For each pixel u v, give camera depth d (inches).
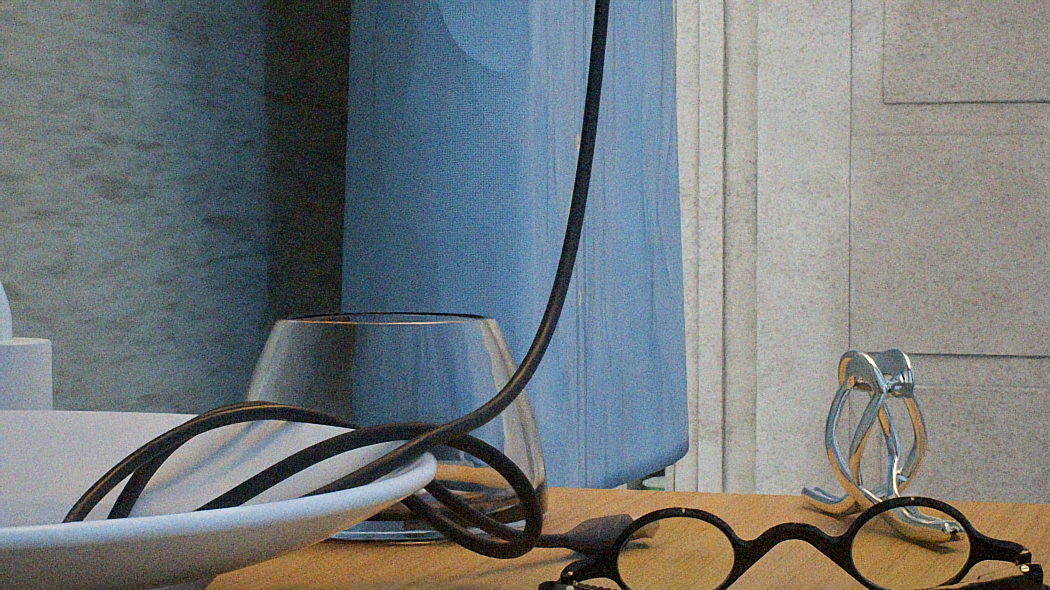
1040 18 101.91
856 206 104.58
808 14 104.94
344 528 21.21
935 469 103.95
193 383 47.24
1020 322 102.57
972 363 103.45
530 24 45.16
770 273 105.87
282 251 51.73
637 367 57.80
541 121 50.21
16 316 40.16
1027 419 102.66
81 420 27.60
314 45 53.46
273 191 51.19
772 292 105.87
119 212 43.93
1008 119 102.62
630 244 57.45
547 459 50.88
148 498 25.46
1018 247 102.49
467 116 44.66
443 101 44.73
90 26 42.71
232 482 25.44
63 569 18.57
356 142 46.99
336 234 54.94
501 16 44.60
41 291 41.02
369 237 46.49
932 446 103.95
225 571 20.56
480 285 44.93
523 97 44.92
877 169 104.24
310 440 25.78
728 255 108.22
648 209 58.08
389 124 45.65
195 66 47.17
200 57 47.40
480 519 27.80
